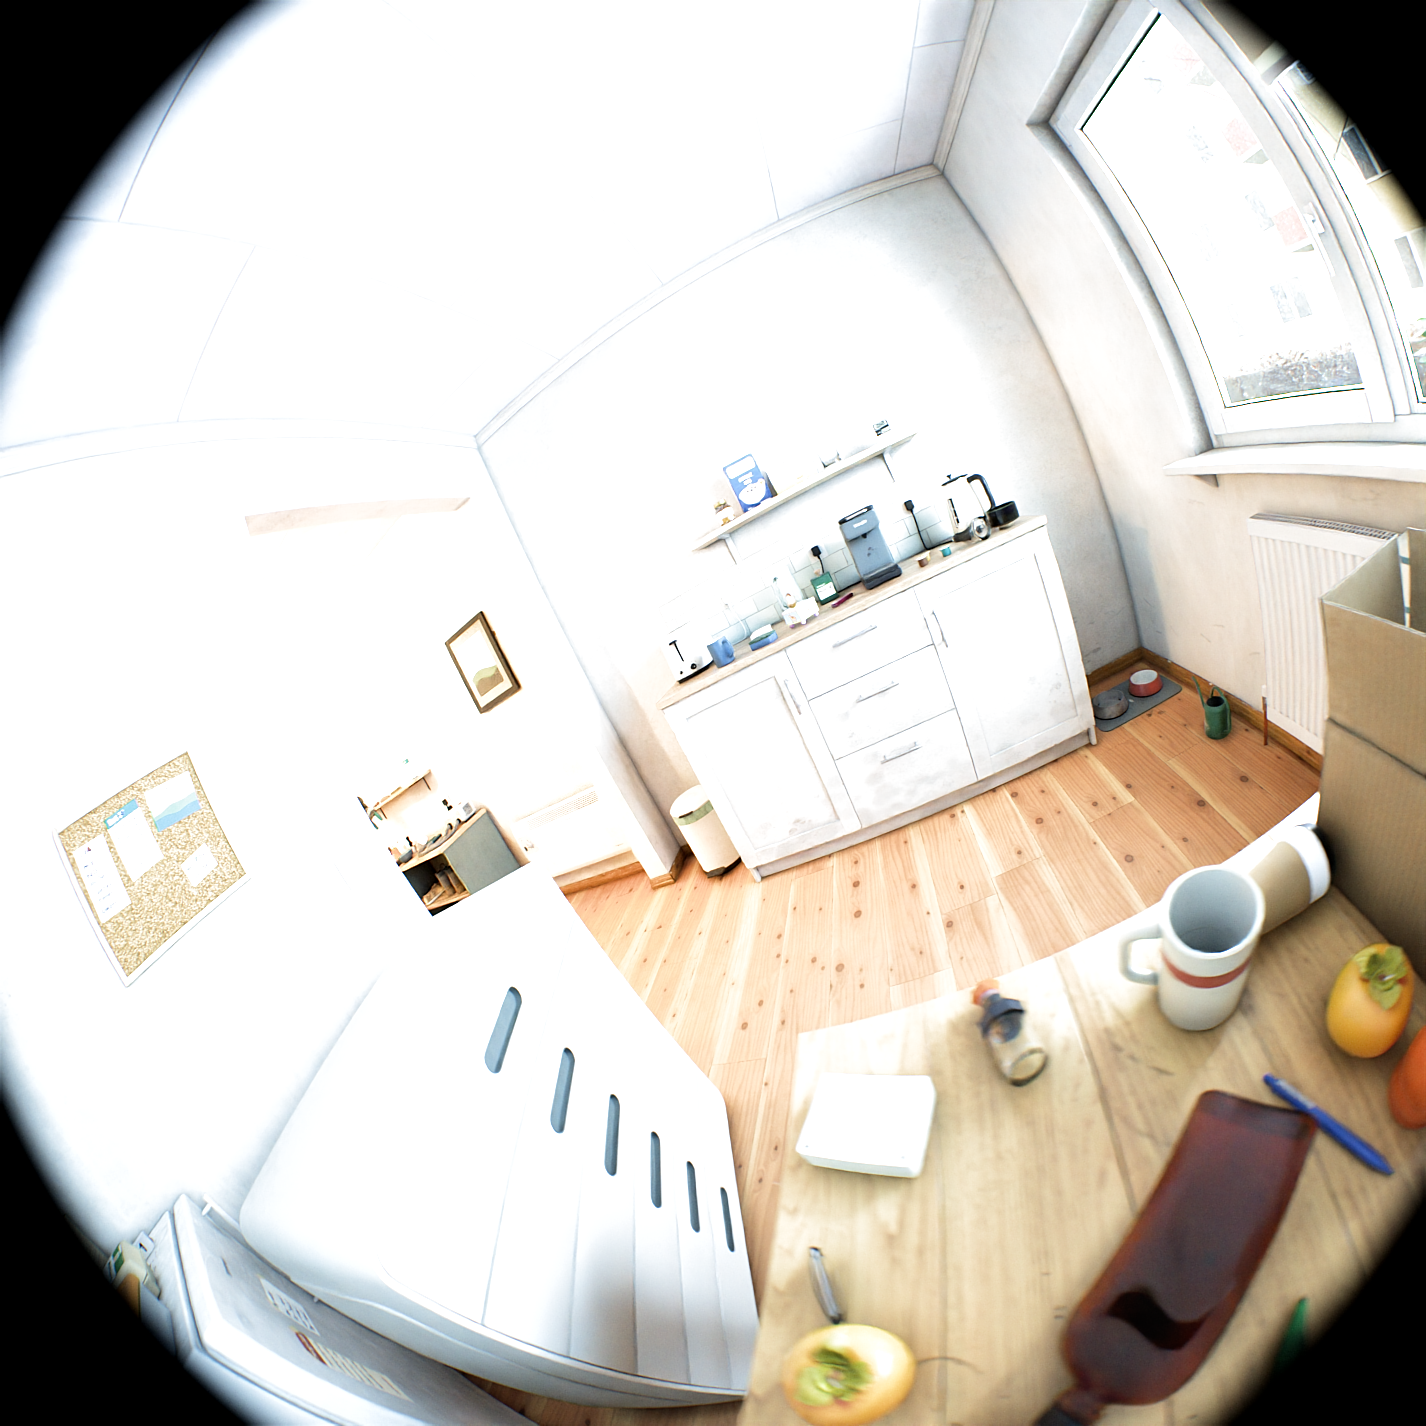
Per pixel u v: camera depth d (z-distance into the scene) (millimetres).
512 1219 357
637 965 1961
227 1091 446
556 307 1510
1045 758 1720
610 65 536
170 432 594
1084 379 1403
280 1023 652
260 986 646
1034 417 1664
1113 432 1400
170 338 393
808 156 1144
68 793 307
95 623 414
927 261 1514
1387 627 108
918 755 1765
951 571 1530
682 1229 606
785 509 2016
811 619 1782
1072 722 1605
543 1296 297
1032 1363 92
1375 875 134
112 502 440
